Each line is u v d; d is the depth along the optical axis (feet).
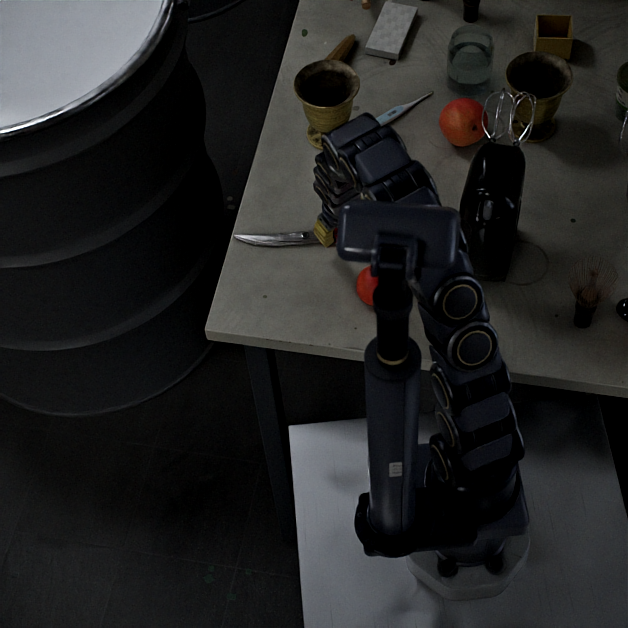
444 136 5.800
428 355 5.209
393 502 4.216
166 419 8.087
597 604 4.962
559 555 5.088
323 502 5.279
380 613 4.988
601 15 6.312
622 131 5.685
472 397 4.062
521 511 4.562
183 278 7.527
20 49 6.203
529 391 8.064
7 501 7.809
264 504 7.705
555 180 5.712
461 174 5.762
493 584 4.880
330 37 6.324
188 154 6.942
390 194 3.817
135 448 7.977
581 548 5.100
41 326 7.203
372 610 4.997
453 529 4.509
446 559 4.917
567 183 5.698
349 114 5.746
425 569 4.928
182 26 6.463
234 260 5.546
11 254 6.573
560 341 5.215
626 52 6.154
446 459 4.273
